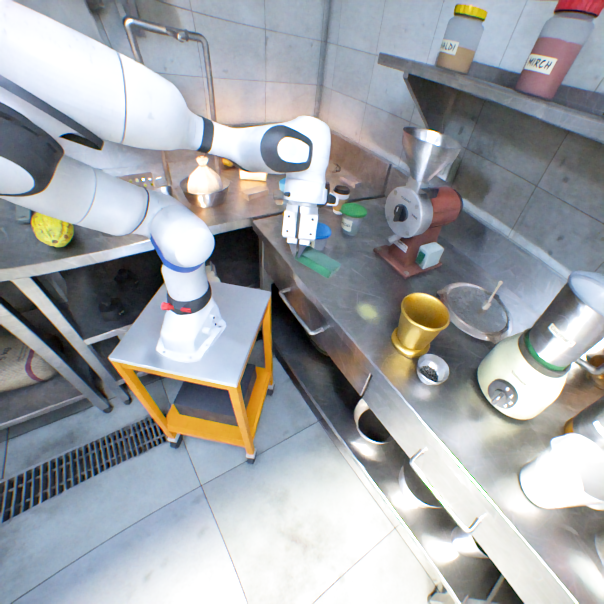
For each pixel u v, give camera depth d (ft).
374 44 3.779
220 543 3.389
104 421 4.079
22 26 0.956
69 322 2.973
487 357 2.362
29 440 3.748
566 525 1.720
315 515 3.820
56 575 3.002
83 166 1.478
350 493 4.104
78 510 3.350
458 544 2.888
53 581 2.975
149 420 4.238
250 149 1.770
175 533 3.368
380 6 3.509
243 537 3.481
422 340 2.301
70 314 3.397
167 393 4.592
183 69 3.684
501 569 1.963
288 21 3.992
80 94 1.053
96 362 3.487
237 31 3.745
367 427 3.854
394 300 2.927
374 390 2.588
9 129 1.008
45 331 4.200
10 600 2.884
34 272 2.447
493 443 2.047
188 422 3.687
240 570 3.247
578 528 1.720
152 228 1.995
